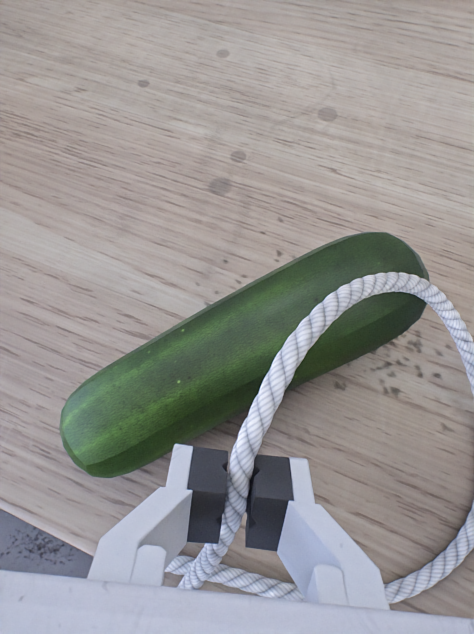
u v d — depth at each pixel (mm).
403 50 307
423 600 176
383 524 188
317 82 297
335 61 305
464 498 191
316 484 195
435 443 201
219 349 175
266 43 314
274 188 262
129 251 247
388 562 182
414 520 188
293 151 273
